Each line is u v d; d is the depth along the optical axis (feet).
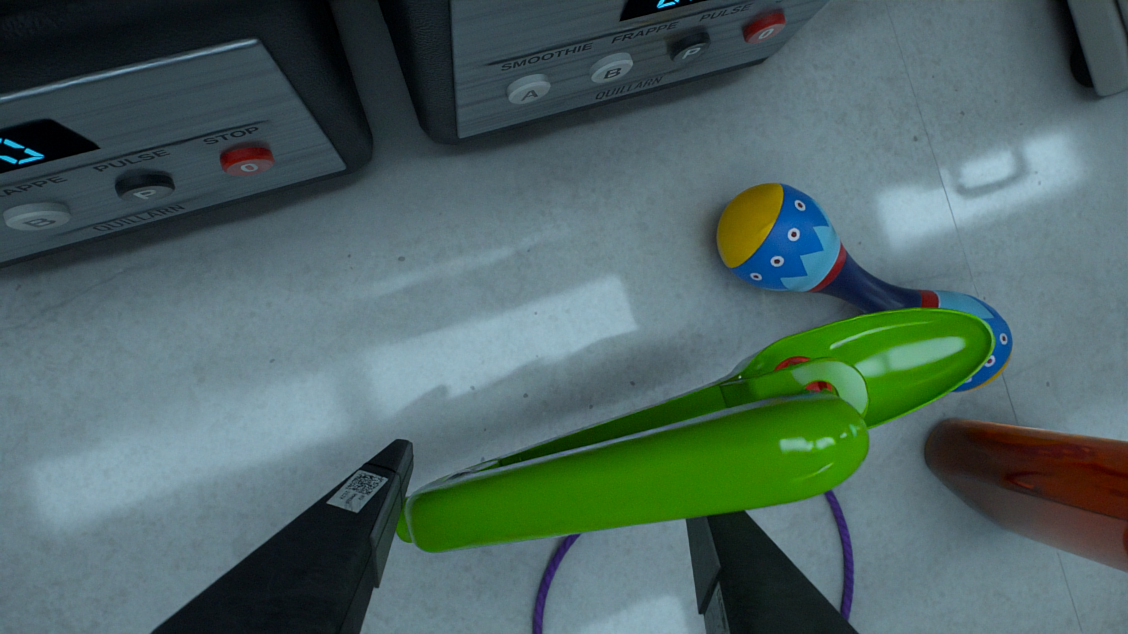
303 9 0.573
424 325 1.067
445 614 1.057
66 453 0.965
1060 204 1.306
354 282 1.050
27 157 0.595
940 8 1.271
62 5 0.468
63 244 0.850
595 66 0.833
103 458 0.974
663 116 1.157
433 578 1.055
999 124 1.286
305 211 1.040
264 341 1.021
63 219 0.736
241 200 0.932
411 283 1.066
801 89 1.209
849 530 1.194
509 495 0.492
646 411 0.614
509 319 1.093
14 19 0.463
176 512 0.989
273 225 1.030
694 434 0.397
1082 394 1.299
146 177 0.721
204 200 0.858
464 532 0.529
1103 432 1.305
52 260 0.971
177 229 1.004
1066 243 1.305
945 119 1.264
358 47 1.064
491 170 1.097
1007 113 1.291
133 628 0.973
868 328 0.629
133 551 0.976
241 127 0.684
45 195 0.690
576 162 1.125
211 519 0.998
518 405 1.091
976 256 1.265
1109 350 1.315
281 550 0.447
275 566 0.433
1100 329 1.313
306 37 0.591
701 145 1.168
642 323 1.136
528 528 0.485
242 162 0.743
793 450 0.357
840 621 0.447
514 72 0.777
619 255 1.133
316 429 1.031
